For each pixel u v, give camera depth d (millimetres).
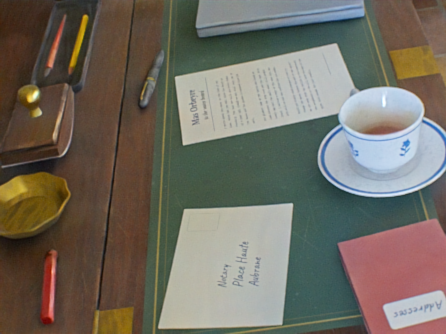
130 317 853
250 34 1224
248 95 1109
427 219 887
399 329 769
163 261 906
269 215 932
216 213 948
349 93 1075
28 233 950
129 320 851
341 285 839
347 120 949
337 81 1100
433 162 932
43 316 861
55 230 974
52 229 976
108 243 943
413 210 900
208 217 945
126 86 1176
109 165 1048
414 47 1129
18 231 947
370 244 854
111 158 1058
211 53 1203
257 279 864
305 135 1027
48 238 966
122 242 940
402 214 899
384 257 838
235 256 894
